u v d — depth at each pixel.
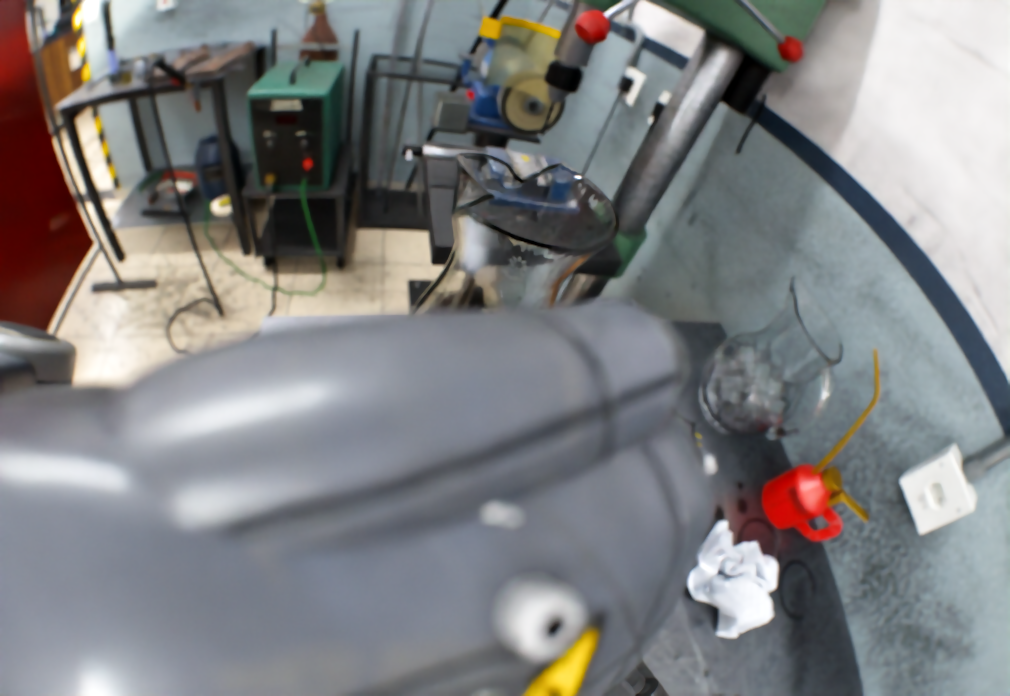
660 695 0.121
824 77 0.366
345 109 1.582
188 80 0.799
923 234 0.284
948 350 0.263
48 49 0.984
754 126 0.509
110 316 1.077
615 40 0.837
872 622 0.292
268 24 1.111
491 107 0.890
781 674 0.274
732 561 0.315
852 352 0.392
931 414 0.280
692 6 0.305
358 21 1.246
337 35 1.270
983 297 0.216
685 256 0.700
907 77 0.248
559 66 0.408
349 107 1.358
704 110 0.466
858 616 0.315
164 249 1.357
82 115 1.790
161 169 1.384
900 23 0.223
